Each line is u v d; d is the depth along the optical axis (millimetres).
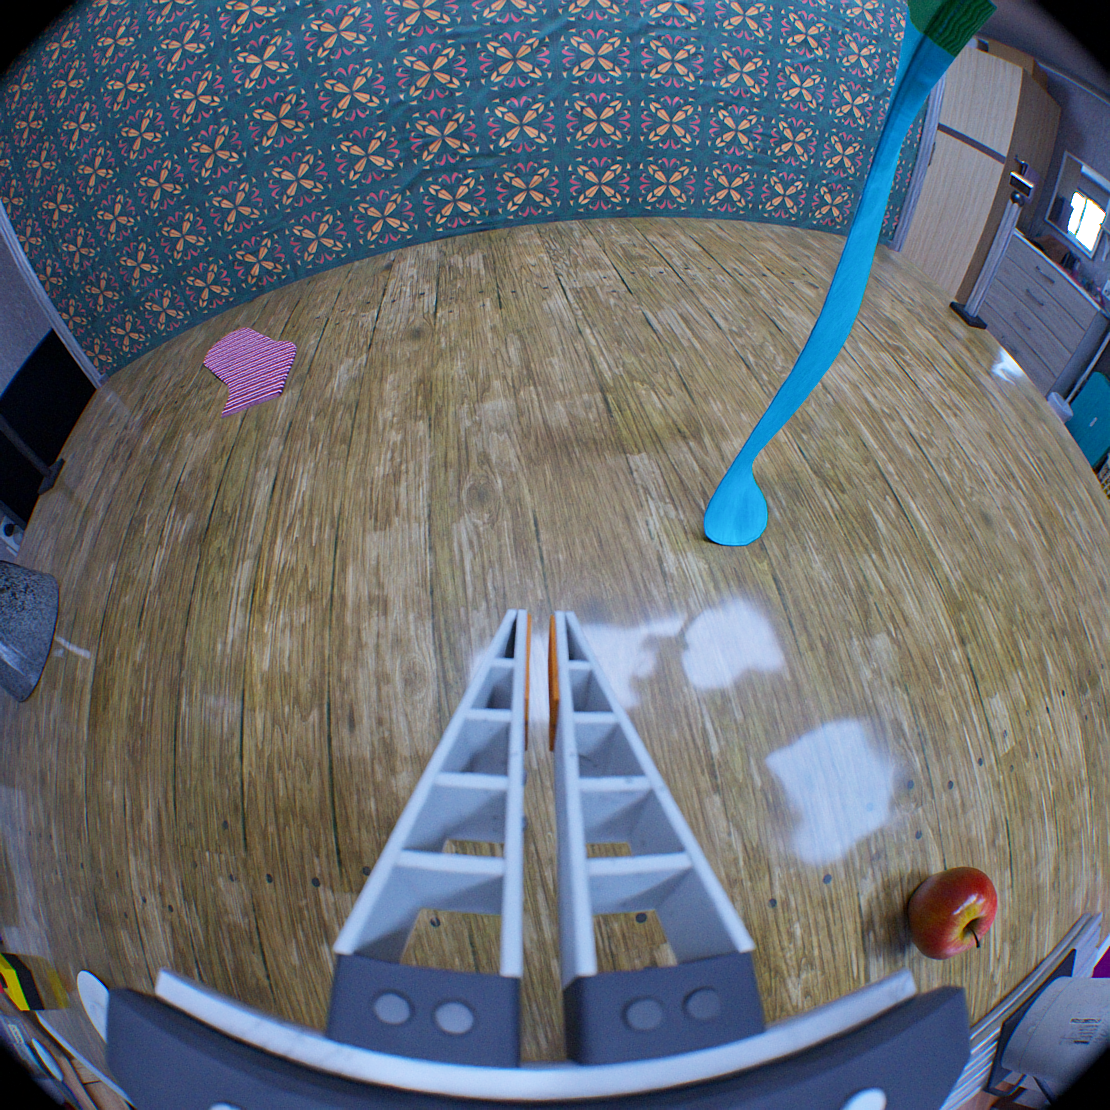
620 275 491
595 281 484
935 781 205
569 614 100
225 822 218
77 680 266
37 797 197
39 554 356
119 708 255
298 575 309
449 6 246
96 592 315
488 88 382
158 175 311
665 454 342
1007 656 236
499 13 270
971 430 353
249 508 345
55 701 253
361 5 208
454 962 182
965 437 348
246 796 229
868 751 224
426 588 298
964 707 225
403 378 410
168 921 171
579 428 360
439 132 433
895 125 71
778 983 159
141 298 480
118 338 517
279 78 272
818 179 516
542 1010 165
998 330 1545
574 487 331
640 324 432
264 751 245
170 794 224
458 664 271
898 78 52
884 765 218
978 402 378
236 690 266
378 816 227
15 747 219
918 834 190
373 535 321
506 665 84
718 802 222
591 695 86
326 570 309
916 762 214
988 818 180
